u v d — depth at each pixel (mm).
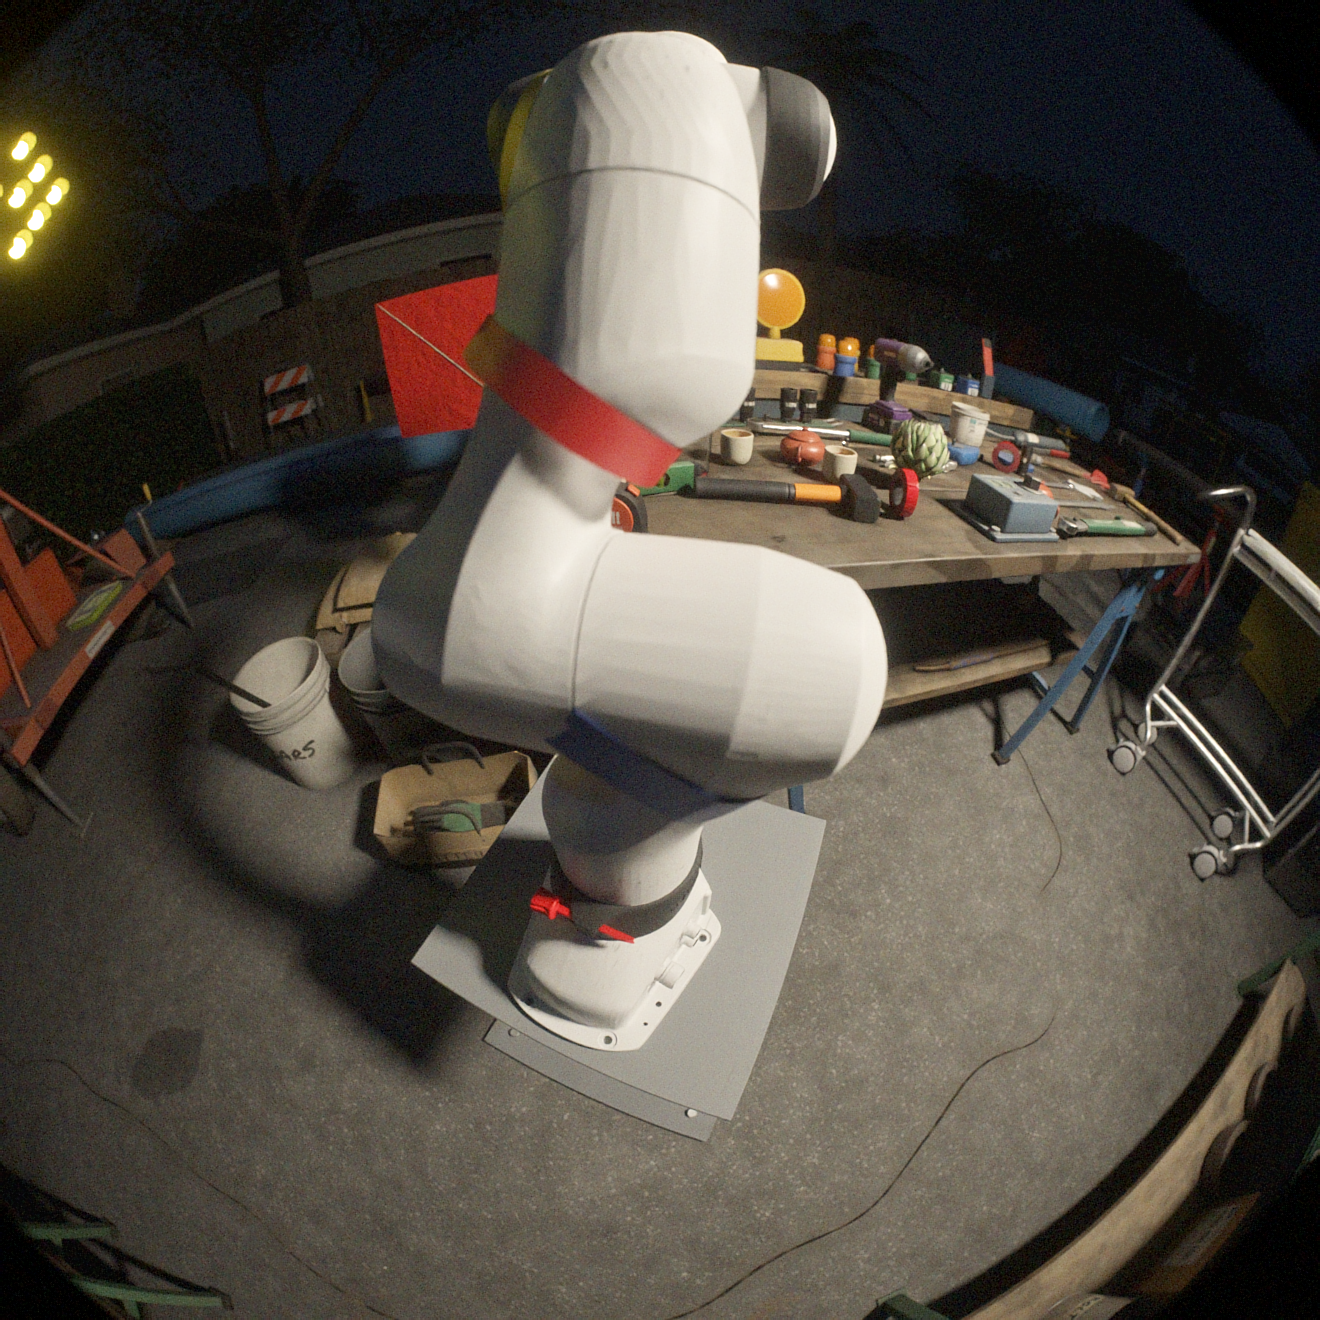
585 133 104
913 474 627
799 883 452
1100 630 917
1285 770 670
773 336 1207
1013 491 620
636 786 204
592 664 178
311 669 1259
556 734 196
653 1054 328
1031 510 605
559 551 183
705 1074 311
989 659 1118
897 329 5298
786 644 168
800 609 172
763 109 144
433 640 191
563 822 276
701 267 129
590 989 320
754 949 402
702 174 114
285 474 2773
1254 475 5785
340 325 4260
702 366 145
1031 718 1122
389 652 205
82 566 1544
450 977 378
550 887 369
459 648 187
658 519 656
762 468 824
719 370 150
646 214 117
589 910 316
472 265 4215
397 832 1089
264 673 1167
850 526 644
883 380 1029
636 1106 645
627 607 178
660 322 133
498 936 415
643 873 279
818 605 174
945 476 855
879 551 588
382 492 3022
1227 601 1952
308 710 1072
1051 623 1260
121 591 1362
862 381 1199
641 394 144
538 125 111
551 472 160
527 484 160
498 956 399
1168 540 737
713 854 486
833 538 613
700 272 130
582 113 101
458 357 1176
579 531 194
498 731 208
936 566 586
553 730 195
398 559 210
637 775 199
